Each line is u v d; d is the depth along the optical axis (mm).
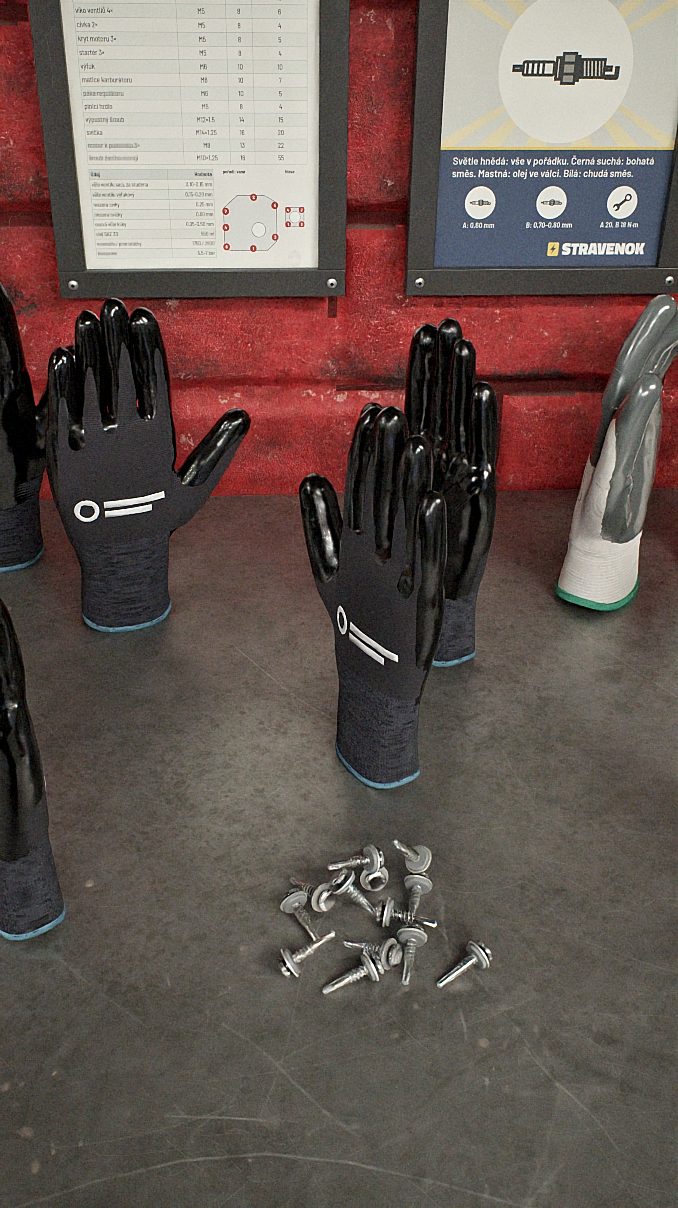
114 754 772
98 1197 522
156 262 969
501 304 1024
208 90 903
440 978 624
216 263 973
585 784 754
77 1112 556
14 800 576
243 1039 591
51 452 814
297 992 616
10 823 586
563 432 1090
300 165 936
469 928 653
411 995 615
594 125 935
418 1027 599
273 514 1047
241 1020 601
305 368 1043
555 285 994
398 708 710
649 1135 550
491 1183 530
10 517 939
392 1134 549
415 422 802
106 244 959
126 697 823
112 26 875
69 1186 526
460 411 761
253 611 916
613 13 893
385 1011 606
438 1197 524
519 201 962
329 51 887
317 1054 584
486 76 911
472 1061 582
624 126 937
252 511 1051
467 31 893
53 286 989
